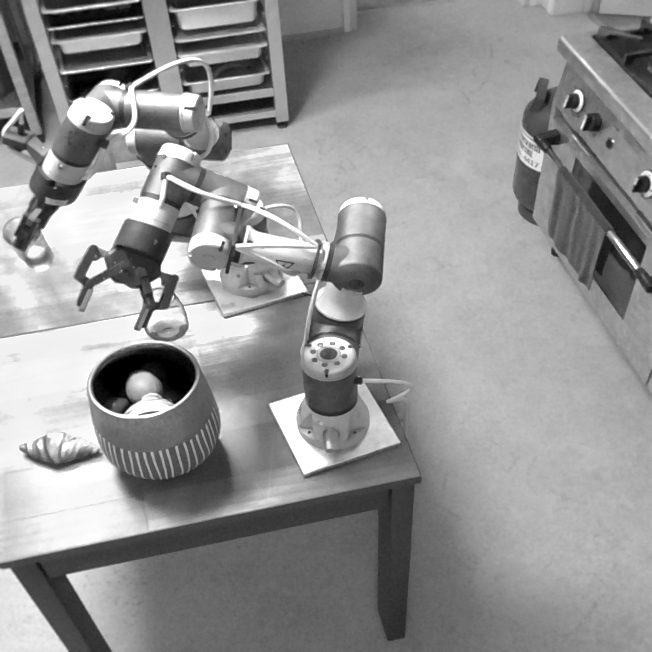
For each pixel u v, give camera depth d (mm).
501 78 3889
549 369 2713
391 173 3432
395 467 1576
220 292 1887
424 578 2243
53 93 3323
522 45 4082
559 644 2115
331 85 3893
